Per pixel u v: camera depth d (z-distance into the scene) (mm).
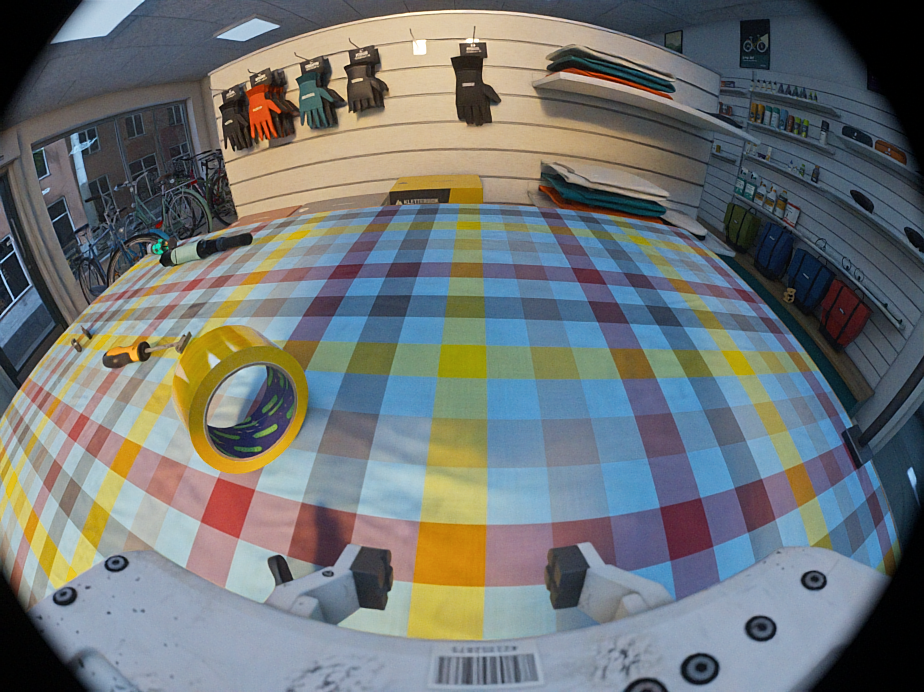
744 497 160
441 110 849
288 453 224
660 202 985
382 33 651
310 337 333
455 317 351
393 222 594
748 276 1591
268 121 722
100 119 1393
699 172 863
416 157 965
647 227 610
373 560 81
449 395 270
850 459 131
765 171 1359
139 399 254
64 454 168
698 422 225
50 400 226
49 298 1353
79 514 125
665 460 204
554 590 74
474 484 207
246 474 205
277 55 658
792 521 124
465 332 332
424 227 563
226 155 894
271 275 457
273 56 657
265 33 2097
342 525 182
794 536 113
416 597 146
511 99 809
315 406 261
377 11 2302
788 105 835
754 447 191
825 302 903
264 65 675
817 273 948
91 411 228
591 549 80
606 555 157
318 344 324
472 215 610
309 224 635
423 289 397
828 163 701
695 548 143
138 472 184
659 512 172
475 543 174
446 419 251
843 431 157
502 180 1012
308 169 978
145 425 228
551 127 870
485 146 931
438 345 318
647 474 197
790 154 1034
